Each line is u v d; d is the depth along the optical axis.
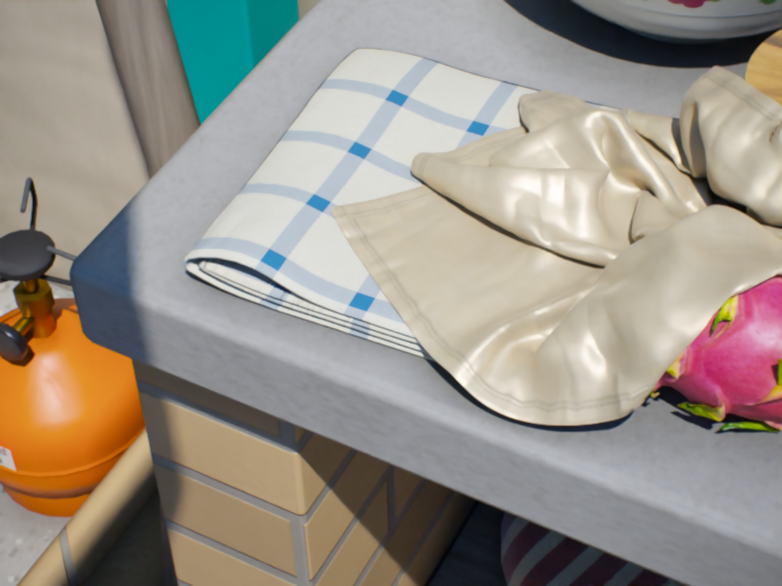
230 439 0.913
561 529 0.760
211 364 0.813
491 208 0.804
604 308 0.722
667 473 0.719
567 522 0.754
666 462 0.723
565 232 0.795
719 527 0.703
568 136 0.824
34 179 1.782
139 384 0.921
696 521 0.708
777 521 0.700
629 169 0.815
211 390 0.832
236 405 0.885
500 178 0.806
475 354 0.742
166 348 0.824
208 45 1.312
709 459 0.724
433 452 0.769
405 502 1.102
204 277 0.800
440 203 0.831
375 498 1.040
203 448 0.934
